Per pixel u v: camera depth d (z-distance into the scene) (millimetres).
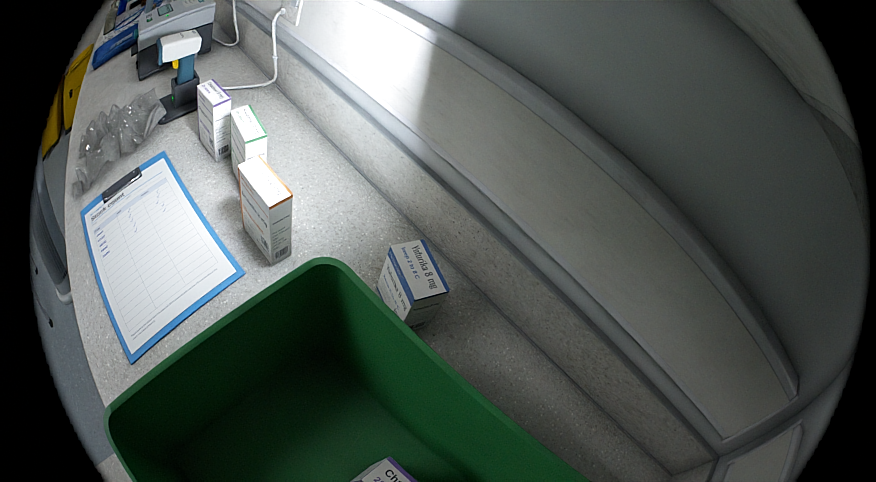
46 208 572
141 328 342
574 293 472
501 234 510
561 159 366
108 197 402
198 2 620
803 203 219
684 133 297
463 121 425
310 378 408
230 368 295
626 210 340
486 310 556
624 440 480
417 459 388
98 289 332
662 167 329
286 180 579
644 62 292
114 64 607
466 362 494
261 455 326
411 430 402
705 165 294
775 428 289
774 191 245
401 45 430
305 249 517
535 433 455
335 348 417
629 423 479
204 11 624
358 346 373
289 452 342
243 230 497
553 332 510
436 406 334
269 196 402
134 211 428
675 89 283
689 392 360
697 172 303
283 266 488
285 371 400
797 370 258
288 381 395
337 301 355
